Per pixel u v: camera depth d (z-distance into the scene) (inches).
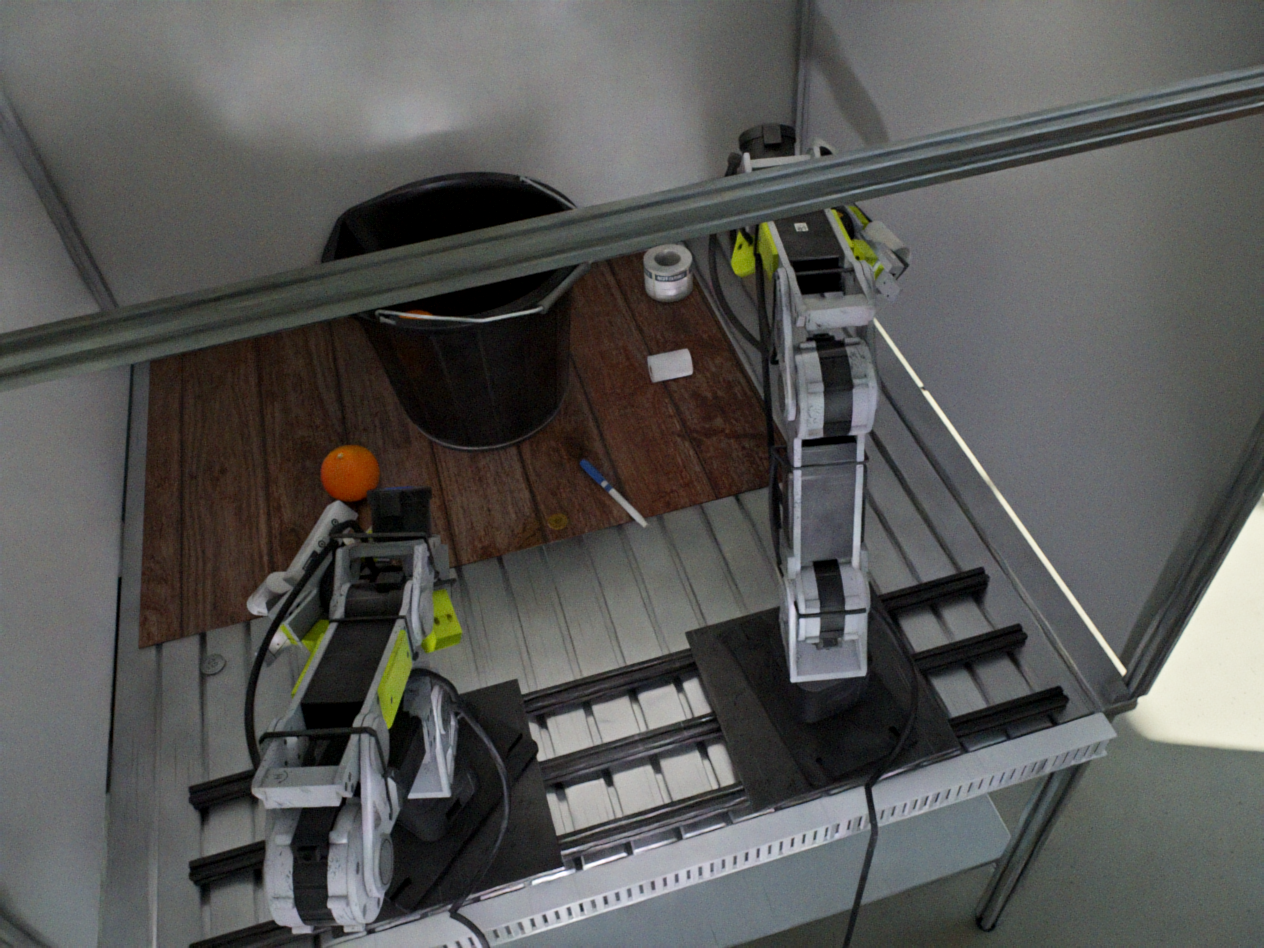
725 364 60.62
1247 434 35.09
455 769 40.32
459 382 51.83
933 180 22.05
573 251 20.90
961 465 54.46
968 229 49.52
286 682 48.18
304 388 61.53
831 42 58.97
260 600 44.60
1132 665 43.77
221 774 45.25
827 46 59.62
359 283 20.01
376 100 57.60
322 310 20.21
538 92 59.84
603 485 54.52
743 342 61.98
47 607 43.94
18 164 53.58
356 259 20.34
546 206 55.02
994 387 50.85
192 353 64.36
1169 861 68.41
